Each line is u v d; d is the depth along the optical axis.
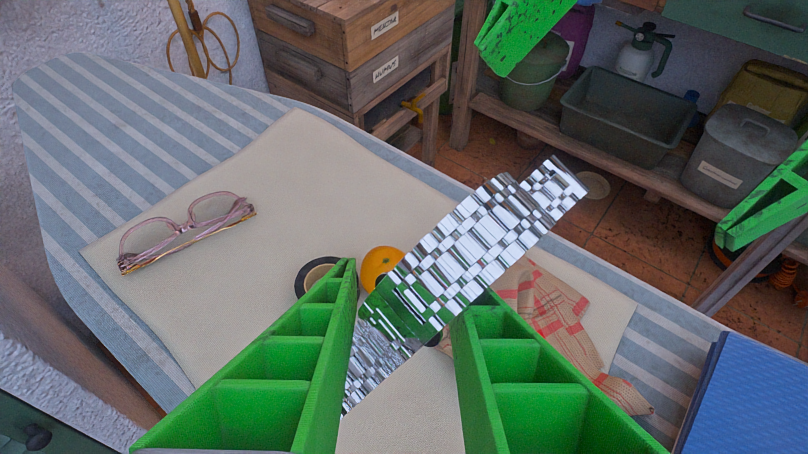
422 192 0.517
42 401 0.593
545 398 0.079
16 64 0.856
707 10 1.025
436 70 1.439
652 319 0.423
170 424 0.070
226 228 0.483
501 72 0.147
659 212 1.662
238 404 0.080
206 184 0.522
